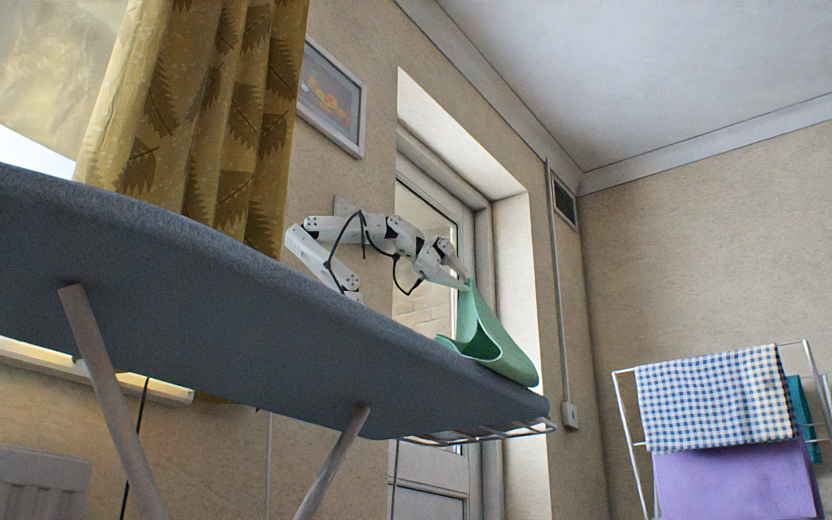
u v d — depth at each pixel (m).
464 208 2.866
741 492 2.122
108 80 1.164
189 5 1.409
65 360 1.019
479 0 2.364
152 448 1.149
